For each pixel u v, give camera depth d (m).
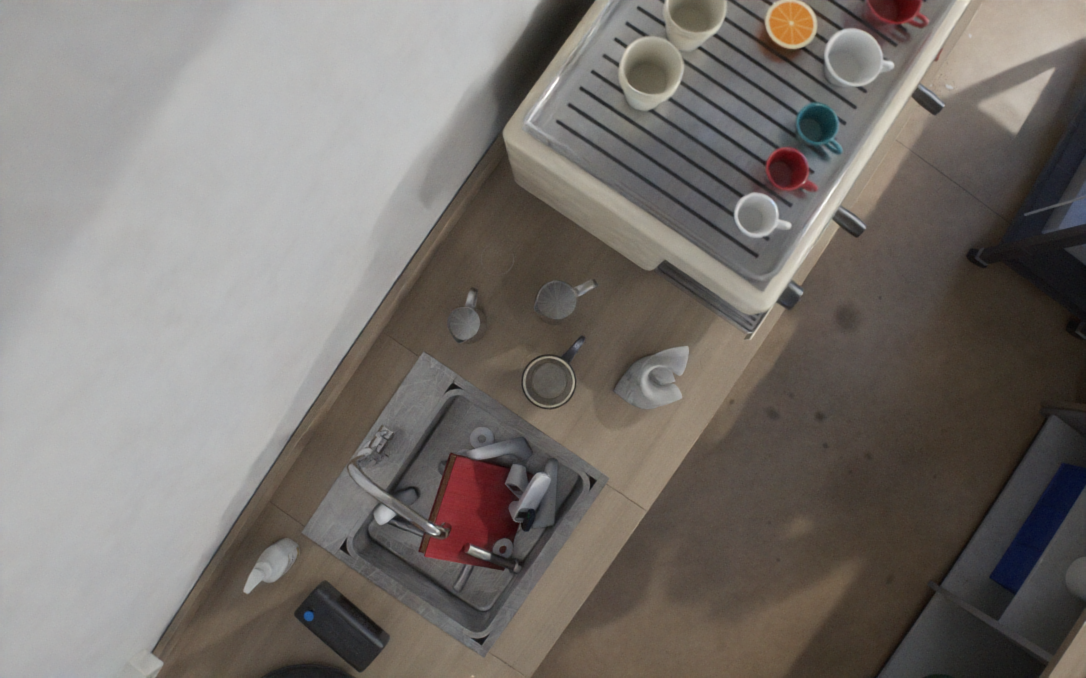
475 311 1.756
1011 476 2.731
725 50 1.377
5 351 0.626
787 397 2.750
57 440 0.795
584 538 1.826
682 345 1.832
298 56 0.778
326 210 1.114
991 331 2.755
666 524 2.744
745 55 1.377
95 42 0.513
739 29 1.377
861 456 2.748
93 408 0.829
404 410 1.828
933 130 2.765
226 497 1.553
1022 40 2.771
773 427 2.749
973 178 2.763
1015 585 2.495
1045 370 2.753
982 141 2.765
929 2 1.379
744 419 2.749
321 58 0.824
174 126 0.661
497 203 1.837
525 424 1.828
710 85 1.376
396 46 0.977
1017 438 2.749
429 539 1.851
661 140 1.374
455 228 1.836
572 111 1.375
